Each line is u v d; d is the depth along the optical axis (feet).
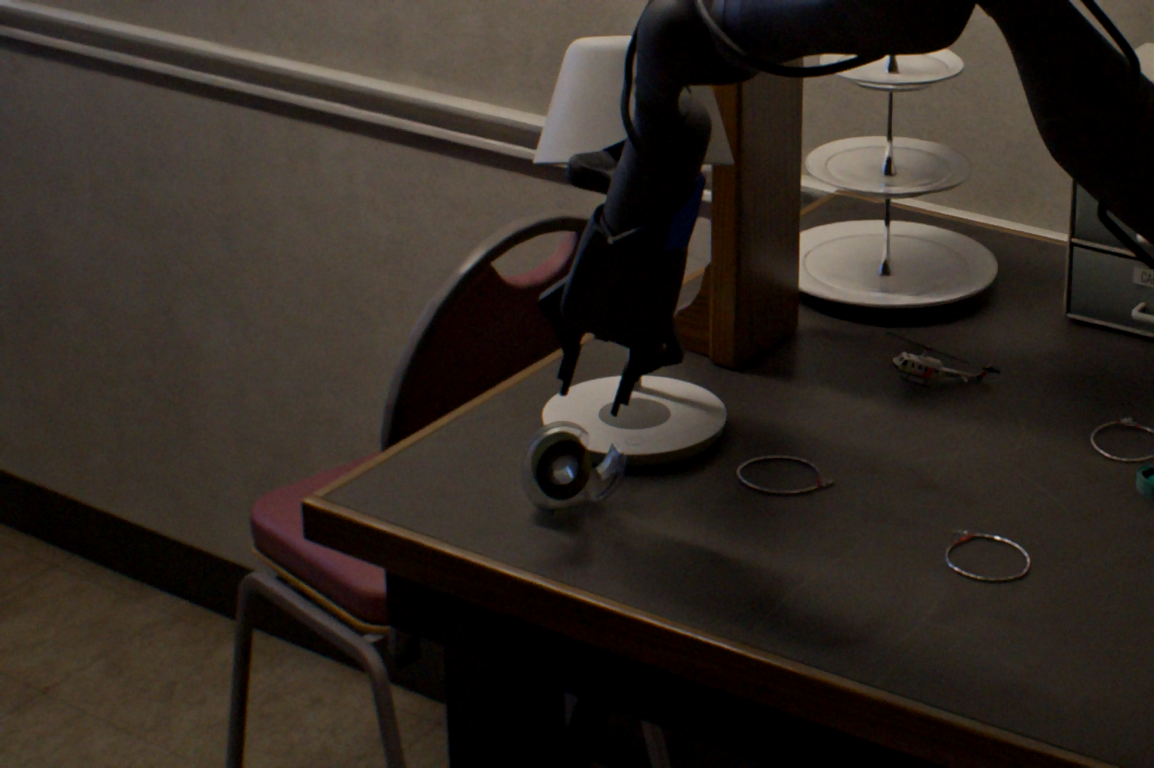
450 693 7.338
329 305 11.605
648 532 6.950
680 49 6.191
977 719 6.087
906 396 7.974
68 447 12.904
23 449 13.115
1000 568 6.867
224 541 12.455
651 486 7.234
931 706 6.133
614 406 6.860
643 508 7.093
